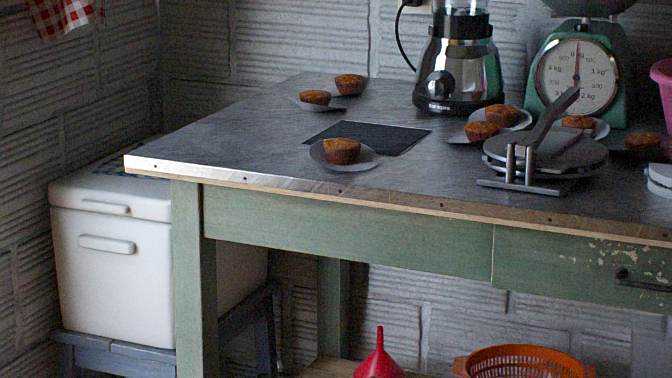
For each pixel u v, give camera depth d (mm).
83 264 2439
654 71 2137
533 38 2452
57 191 2411
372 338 2789
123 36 2666
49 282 2525
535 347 2535
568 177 1893
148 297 2400
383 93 2476
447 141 2129
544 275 1854
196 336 2149
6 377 2437
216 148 2096
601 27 2249
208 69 2767
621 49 2233
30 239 2461
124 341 2459
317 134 2174
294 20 2649
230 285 2591
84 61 2542
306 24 2641
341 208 1980
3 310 2402
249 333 2912
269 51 2693
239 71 2737
